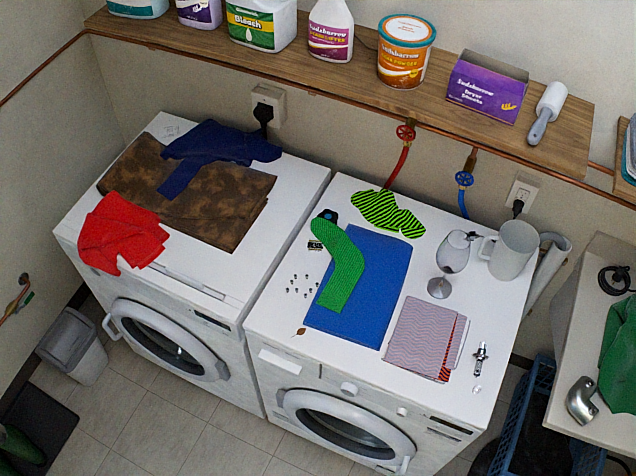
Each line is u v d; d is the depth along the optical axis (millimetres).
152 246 1449
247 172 1590
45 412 2064
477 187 1564
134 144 1593
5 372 1981
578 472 1961
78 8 1670
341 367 1273
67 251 1554
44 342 1915
